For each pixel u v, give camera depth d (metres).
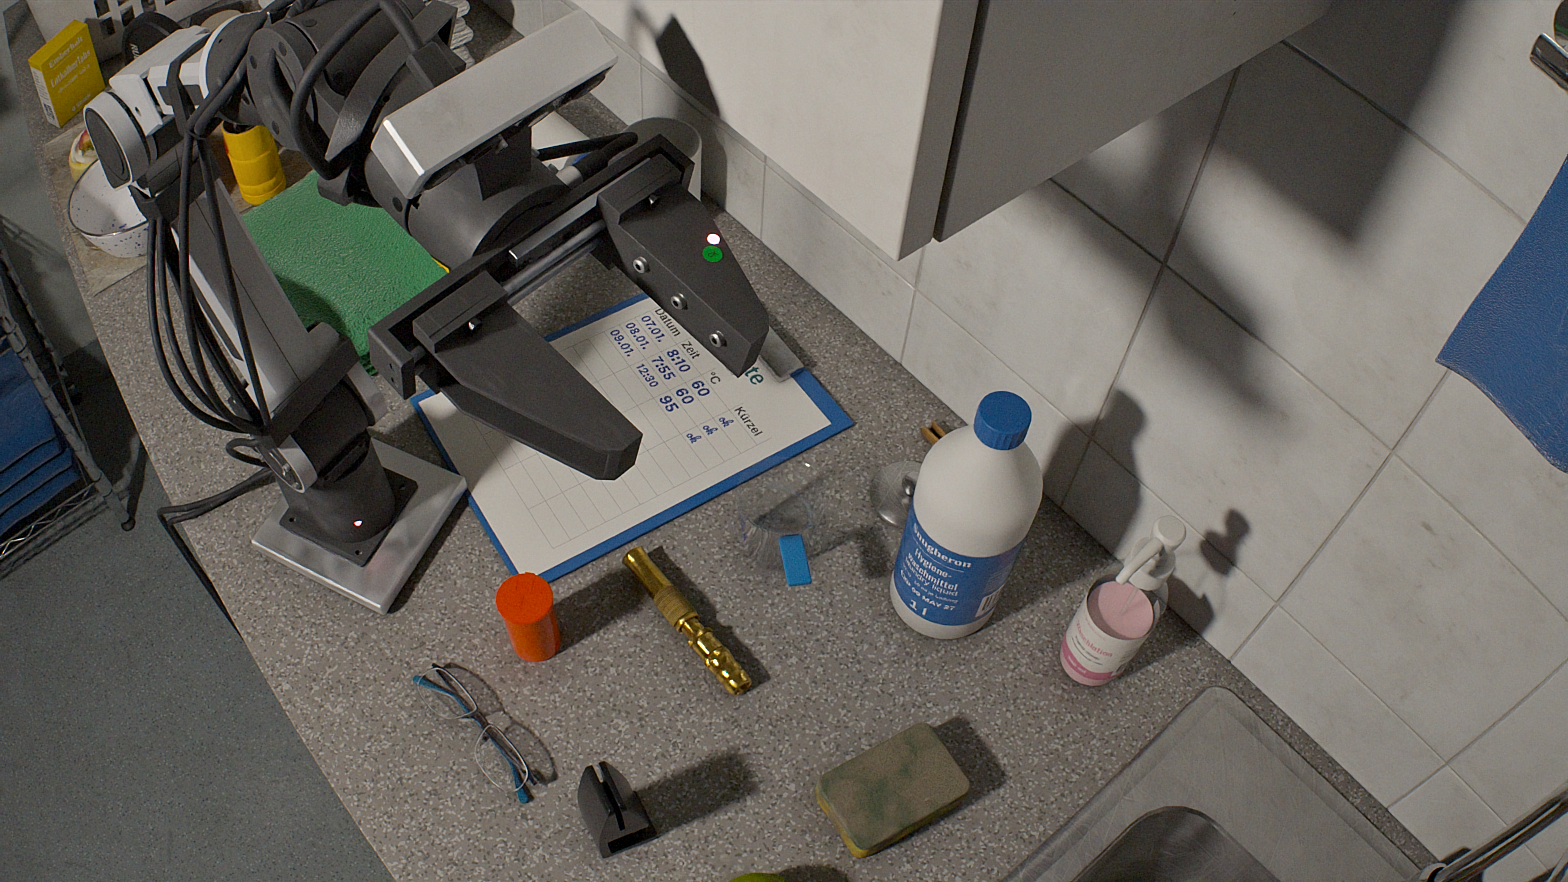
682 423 1.021
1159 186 0.729
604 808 0.716
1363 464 0.696
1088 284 0.831
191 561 0.983
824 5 0.366
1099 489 0.938
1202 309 0.752
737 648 0.894
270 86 0.443
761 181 1.116
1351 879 0.772
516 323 0.420
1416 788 0.776
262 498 0.947
